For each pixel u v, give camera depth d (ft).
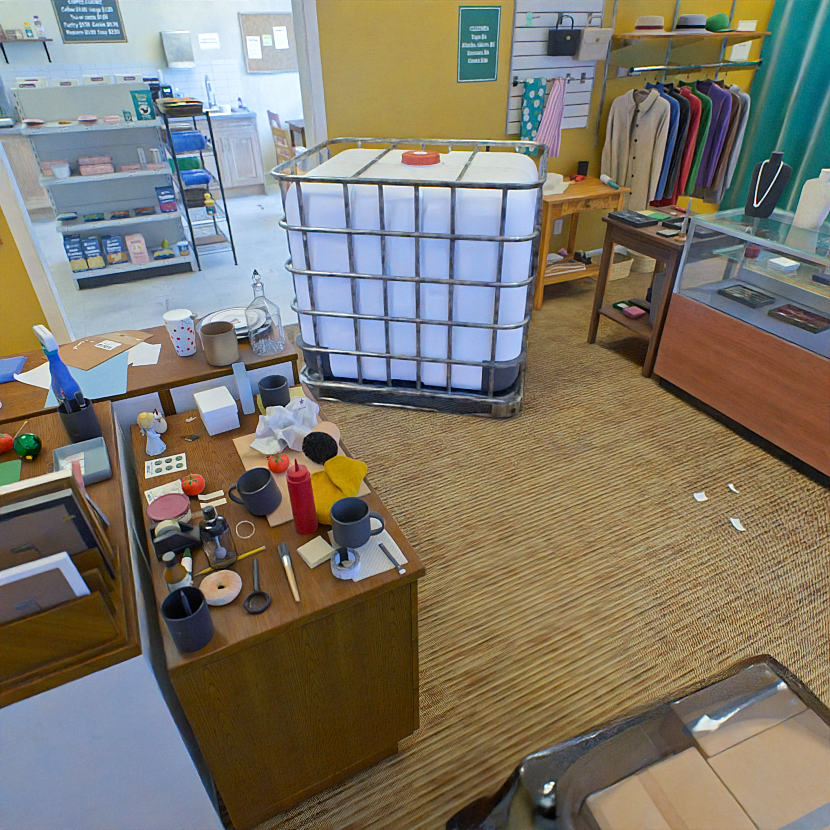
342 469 5.035
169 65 20.889
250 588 4.093
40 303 10.501
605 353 12.016
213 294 14.800
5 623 3.006
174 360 6.189
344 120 11.319
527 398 10.613
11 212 9.641
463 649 6.389
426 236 8.493
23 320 10.562
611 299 14.327
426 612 6.792
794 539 7.694
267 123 23.606
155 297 14.669
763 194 9.020
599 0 12.361
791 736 3.648
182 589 3.702
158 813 4.277
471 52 11.753
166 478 5.090
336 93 11.012
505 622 6.670
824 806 3.322
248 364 6.112
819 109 14.145
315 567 4.246
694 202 16.739
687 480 8.694
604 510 8.177
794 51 14.259
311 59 10.492
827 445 8.245
